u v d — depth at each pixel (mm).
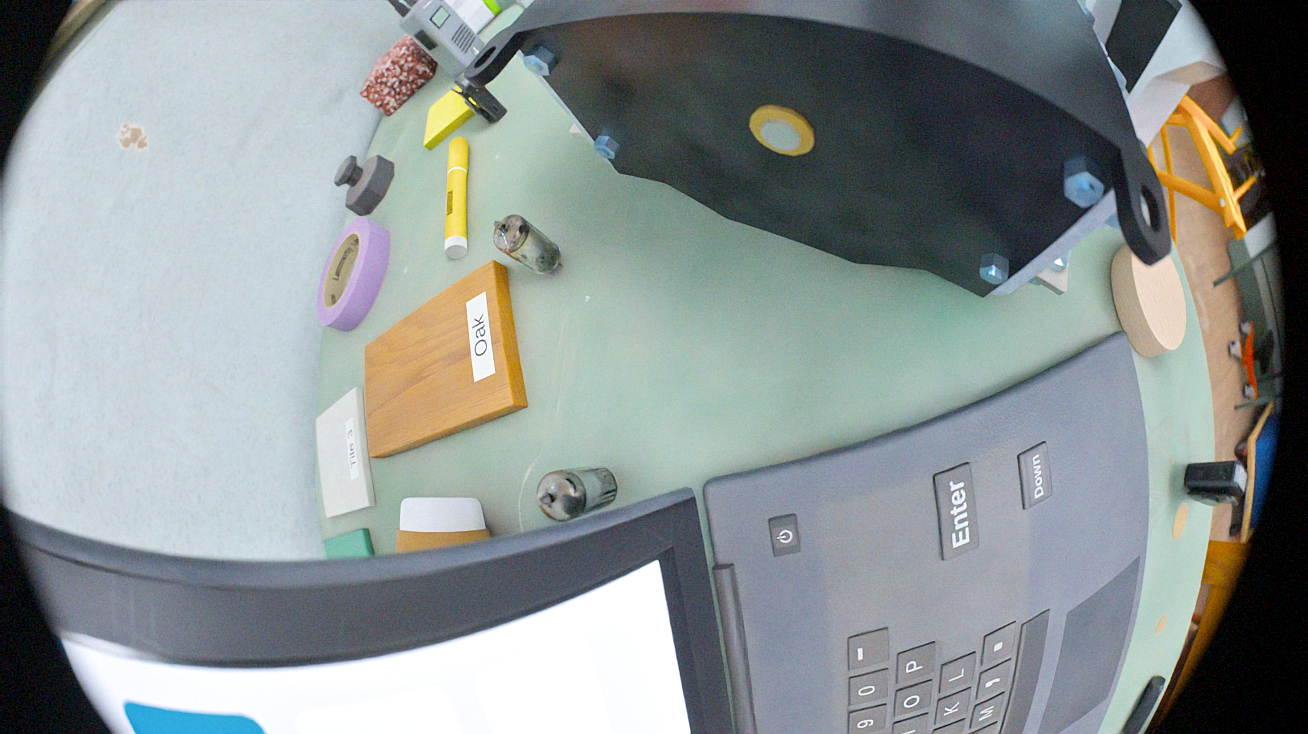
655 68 91
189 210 185
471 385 192
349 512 236
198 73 149
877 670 86
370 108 447
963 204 72
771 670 104
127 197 102
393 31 480
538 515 174
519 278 215
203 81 161
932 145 63
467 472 198
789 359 148
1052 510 73
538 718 52
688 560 111
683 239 180
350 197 318
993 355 111
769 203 137
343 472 242
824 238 139
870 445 116
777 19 56
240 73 211
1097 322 84
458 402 194
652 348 173
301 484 286
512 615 62
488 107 258
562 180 222
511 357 193
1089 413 72
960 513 92
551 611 68
